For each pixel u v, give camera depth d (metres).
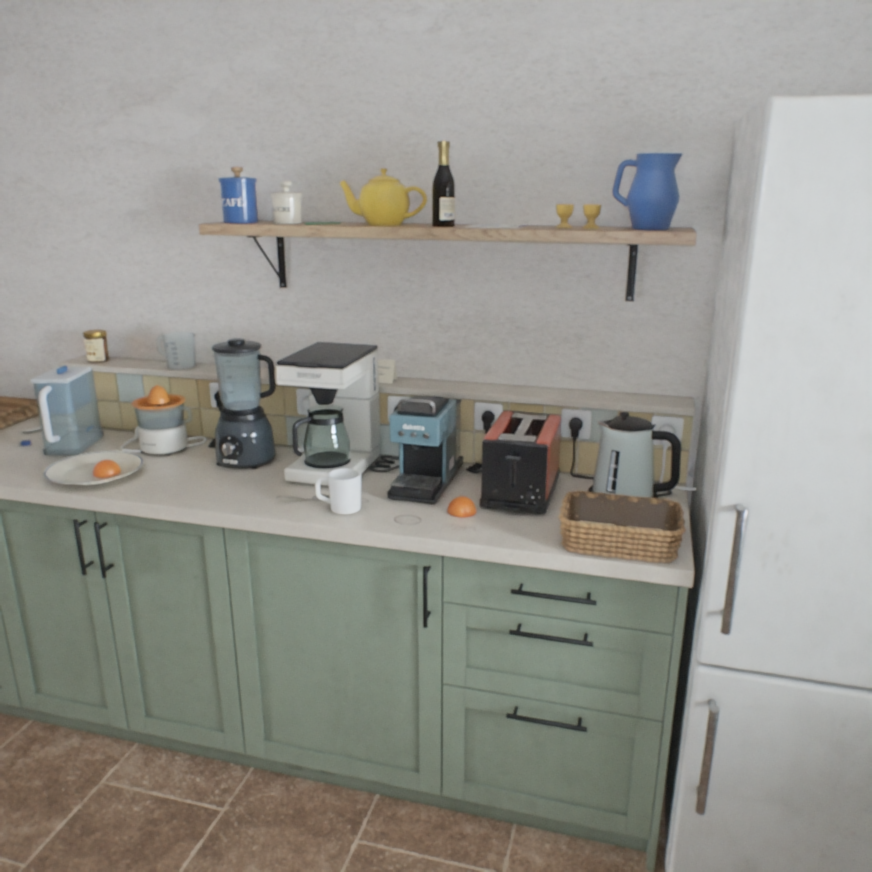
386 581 1.957
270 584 2.059
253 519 1.925
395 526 1.873
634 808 1.960
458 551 1.796
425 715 2.047
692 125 1.960
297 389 2.353
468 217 2.182
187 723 2.305
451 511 1.932
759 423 1.490
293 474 2.117
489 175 2.131
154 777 2.323
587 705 1.903
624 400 2.133
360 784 2.265
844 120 1.299
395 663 2.030
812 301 1.398
